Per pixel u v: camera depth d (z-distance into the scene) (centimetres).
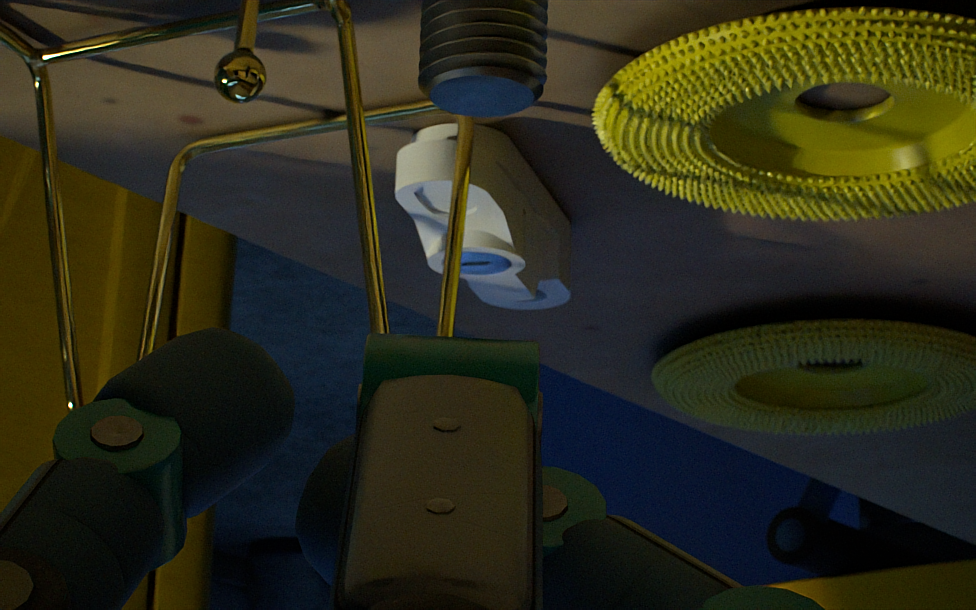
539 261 56.0
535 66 33.9
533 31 34.0
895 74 45.9
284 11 45.3
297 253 61.3
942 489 86.0
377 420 17.7
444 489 16.6
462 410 17.8
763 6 45.8
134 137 53.5
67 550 21.1
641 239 59.5
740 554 287.3
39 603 20.2
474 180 50.7
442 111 50.5
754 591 20.9
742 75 46.2
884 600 164.6
